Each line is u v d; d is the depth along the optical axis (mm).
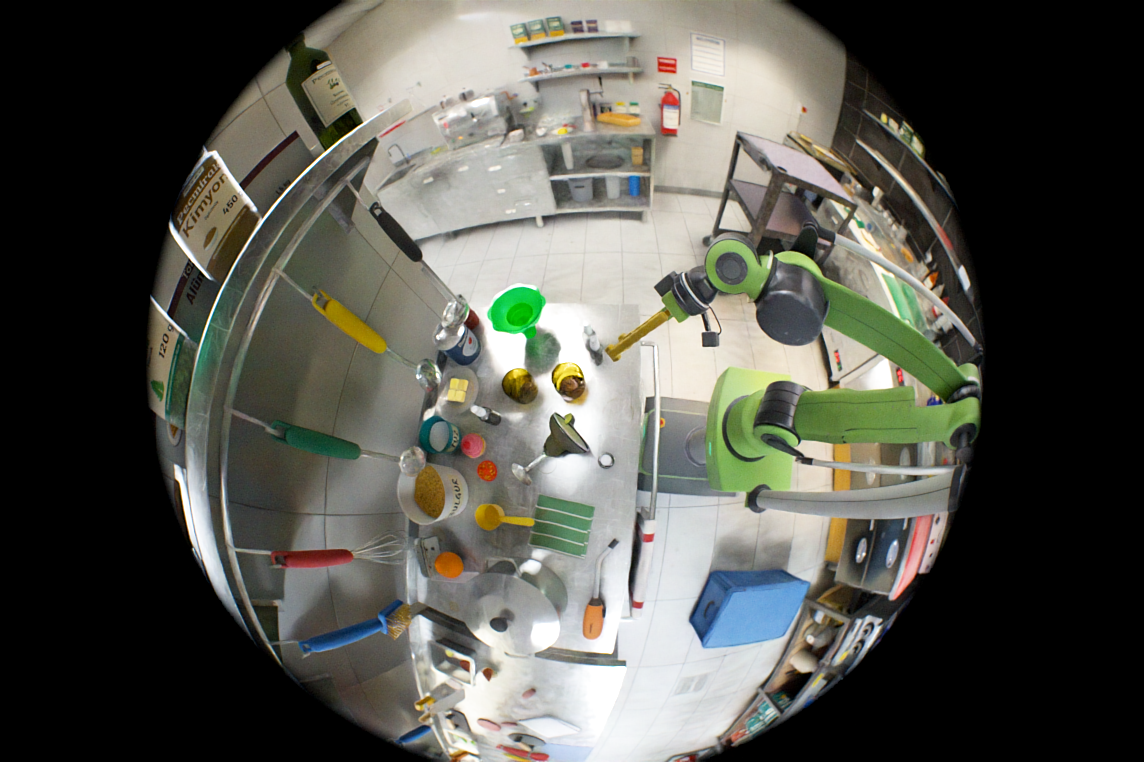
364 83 883
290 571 165
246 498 139
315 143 212
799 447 1178
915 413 124
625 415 633
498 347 768
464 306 536
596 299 1832
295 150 136
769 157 785
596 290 1863
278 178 132
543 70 1180
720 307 1652
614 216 2170
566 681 332
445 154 1594
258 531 137
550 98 1450
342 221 355
